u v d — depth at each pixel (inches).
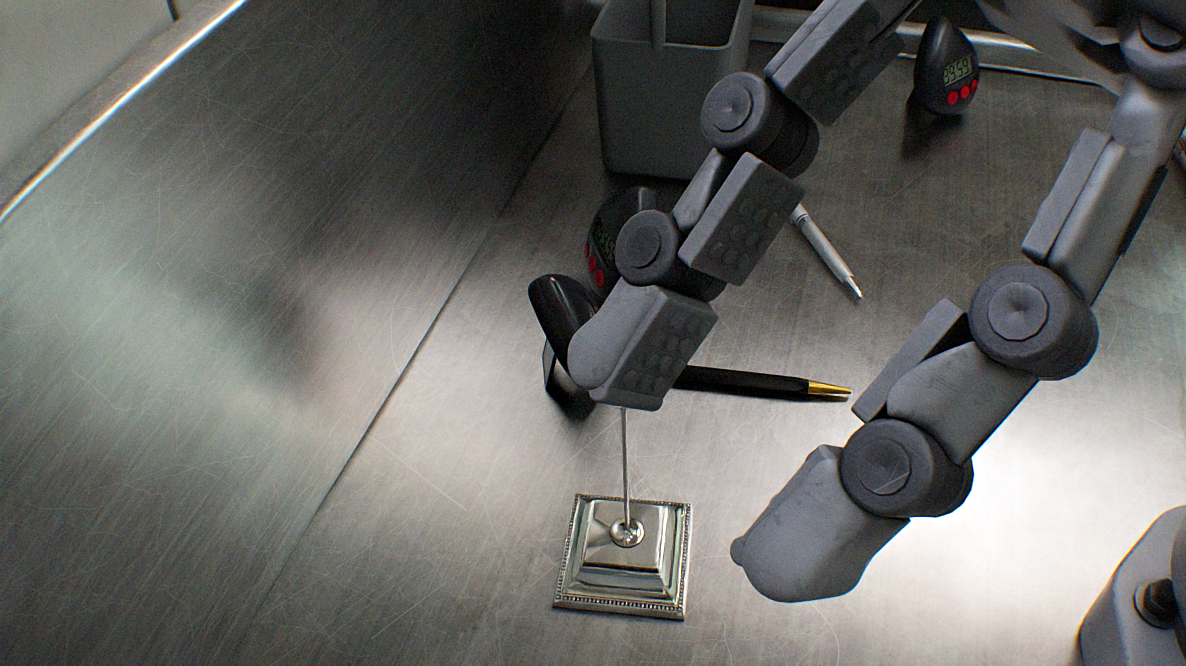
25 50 11.25
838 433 20.90
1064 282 4.46
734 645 17.34
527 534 19.17
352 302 19.48
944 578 18.23
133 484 13.82
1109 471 19.94
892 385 4.87
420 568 18.66
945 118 30.15
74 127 11.77
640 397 6.31
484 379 22.32
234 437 16.24
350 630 17.72
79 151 11.64
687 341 6.25
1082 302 4.71
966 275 24.63
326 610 18.03
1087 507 19.29
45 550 12.08
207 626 16.29
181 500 15.05
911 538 18.90
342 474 20.39
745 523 19.24
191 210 14.11
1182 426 20.70
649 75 25.50
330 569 18.68
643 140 27.09
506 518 19.46
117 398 13.19
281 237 16.58
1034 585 18.04
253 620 17.88
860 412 4.96
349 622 17.84
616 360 6.00
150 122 12.87
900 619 17.63
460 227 24.30
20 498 11.50
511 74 25.92
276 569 18.35
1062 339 4.39
